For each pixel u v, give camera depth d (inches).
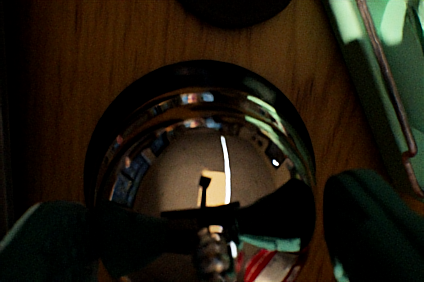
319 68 4.57
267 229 2.92
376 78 4.04
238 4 4.04
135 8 4.18
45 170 4.46
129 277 3.01
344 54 4.47
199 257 2.61
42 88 4.25
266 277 3.03
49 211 2.89
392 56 3.81
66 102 4.31
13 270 2.20
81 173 4.51
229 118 3.07
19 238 2.52
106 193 3.05
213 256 2.53
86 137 4.43
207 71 4.10
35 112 4.30
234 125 3.03
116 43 4.24
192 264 2.82
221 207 2.80
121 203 2.92
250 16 4.05
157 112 3.38
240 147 2.93
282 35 4.43
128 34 4.23
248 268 2.92
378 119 4.43
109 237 3.01
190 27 4.29
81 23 4.15
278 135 3.21
